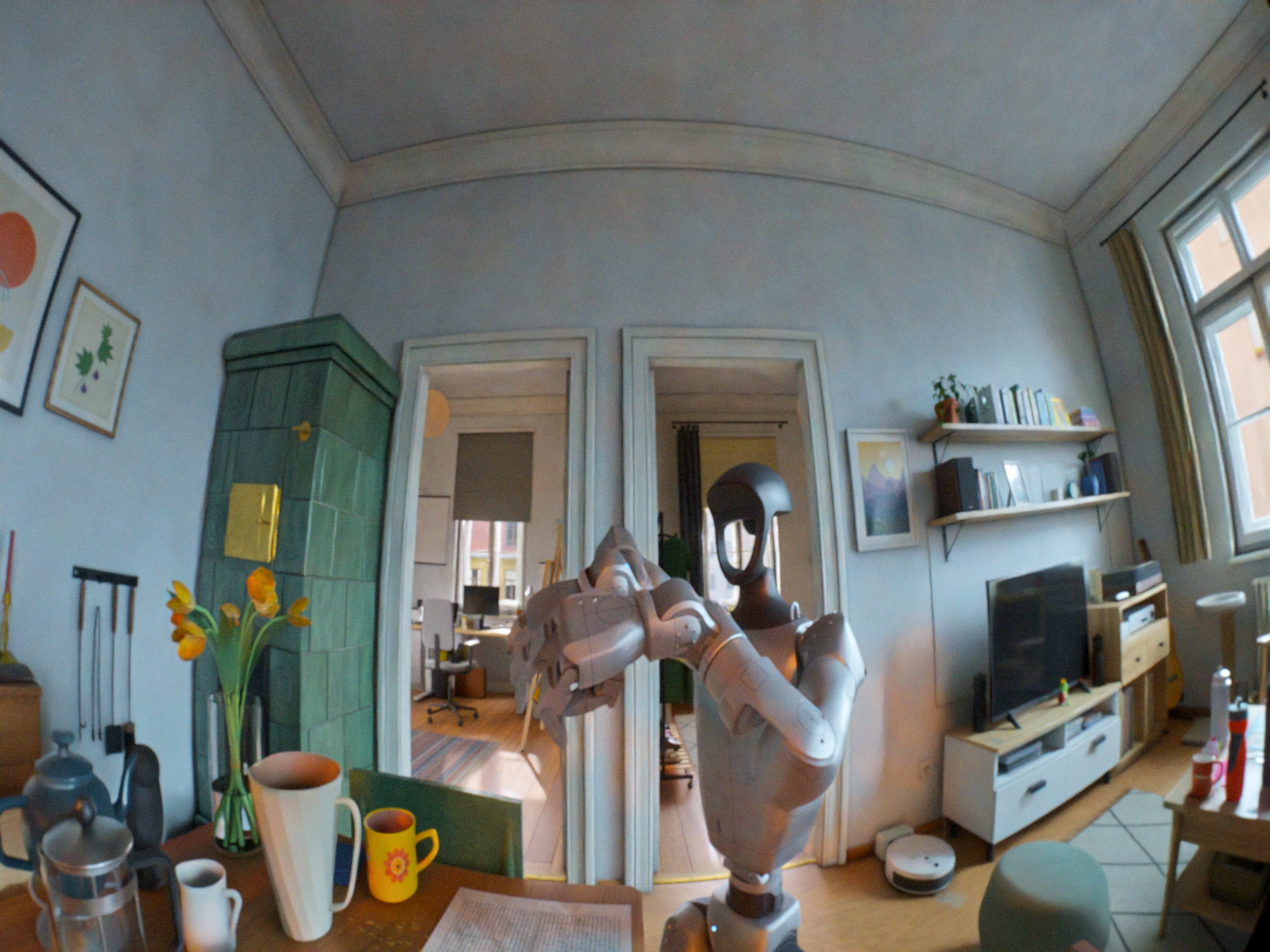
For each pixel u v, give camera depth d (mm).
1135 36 927
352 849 542
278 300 1967
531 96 2130
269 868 348
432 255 2330
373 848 485
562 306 2223
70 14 448
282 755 452
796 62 1876
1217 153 807
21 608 515
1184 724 1061
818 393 2072
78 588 766
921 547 1897
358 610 1725
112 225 874
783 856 464
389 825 556
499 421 6060
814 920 1251
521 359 2153
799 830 470
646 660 1826
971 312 2192
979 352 2130
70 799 170
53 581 660
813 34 1719
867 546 1891
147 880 267
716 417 5998
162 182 1088
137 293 1043
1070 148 1740
